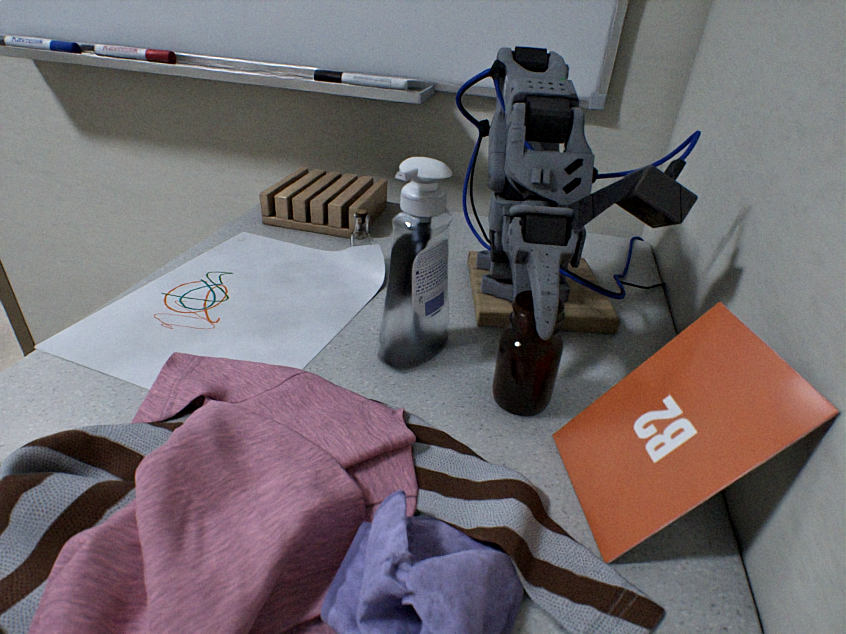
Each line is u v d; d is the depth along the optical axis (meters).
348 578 0.277
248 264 0.590
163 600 0.234
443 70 0.745
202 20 0.787
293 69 0.788
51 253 1.123
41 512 0.281
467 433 0.392
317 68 0.782
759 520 0.312
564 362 0.476
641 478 0.319
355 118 0.822
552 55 0.482
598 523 0.325
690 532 0.332
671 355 0.350
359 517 0.316
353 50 0.759
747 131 0.449
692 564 0.313
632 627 0.276
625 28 0.679
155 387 0.407
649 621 0.279
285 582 0.278
